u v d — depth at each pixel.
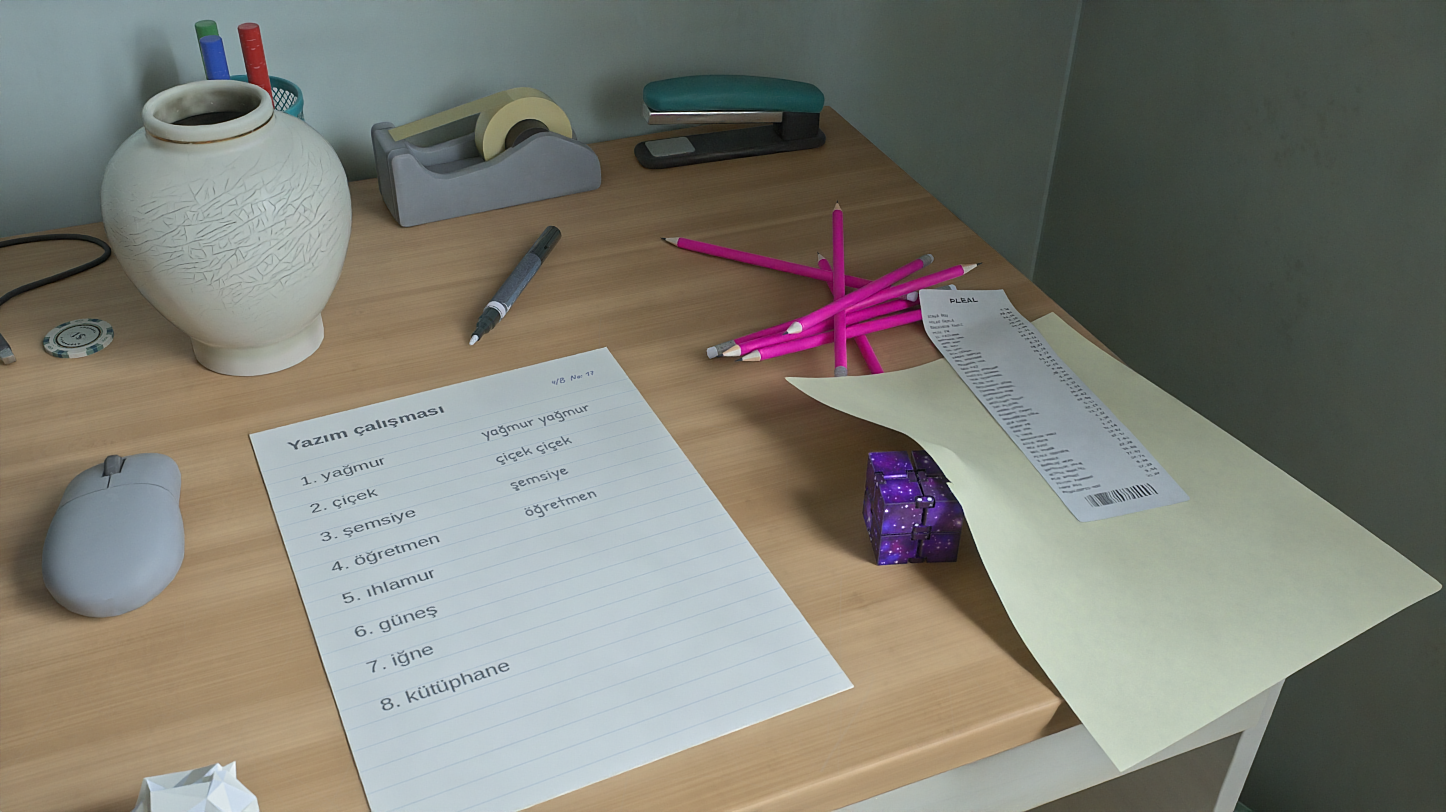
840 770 0.561
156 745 0.565
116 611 0.613
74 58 0.876
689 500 0.697
